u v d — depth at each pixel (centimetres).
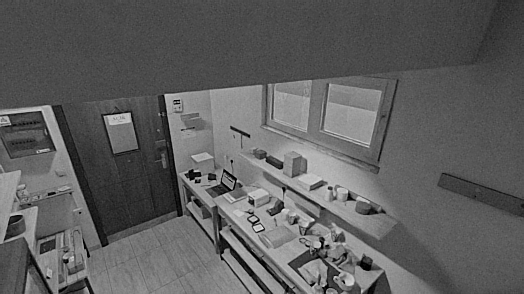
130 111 276.8
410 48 69.0
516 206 110.5
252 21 36.2
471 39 97.6
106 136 270.8
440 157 131.4
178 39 30.8
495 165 114.2
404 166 147.8
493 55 105.5
